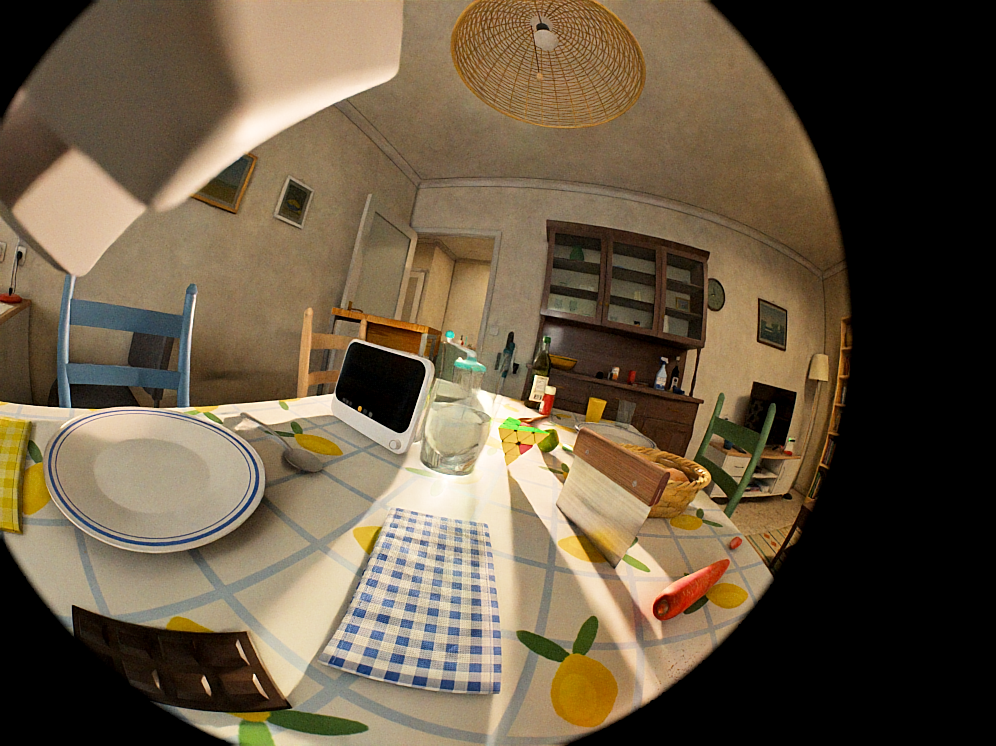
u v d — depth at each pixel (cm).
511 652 8.4
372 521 24.2
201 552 12.8
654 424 136.8
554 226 199.5
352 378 52.2
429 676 6.5
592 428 66.8
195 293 55.9
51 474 6.8
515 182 249.7
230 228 139.5
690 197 141.2
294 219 177.6
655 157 128.4
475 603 13.1
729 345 129.7
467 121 181.4
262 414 44.4
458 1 71.0
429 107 174.0
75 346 68.9
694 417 119.7
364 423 47.8
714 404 133.6
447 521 24.3
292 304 193.4
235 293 152.3
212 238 131.1
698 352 131.5
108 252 79.6
